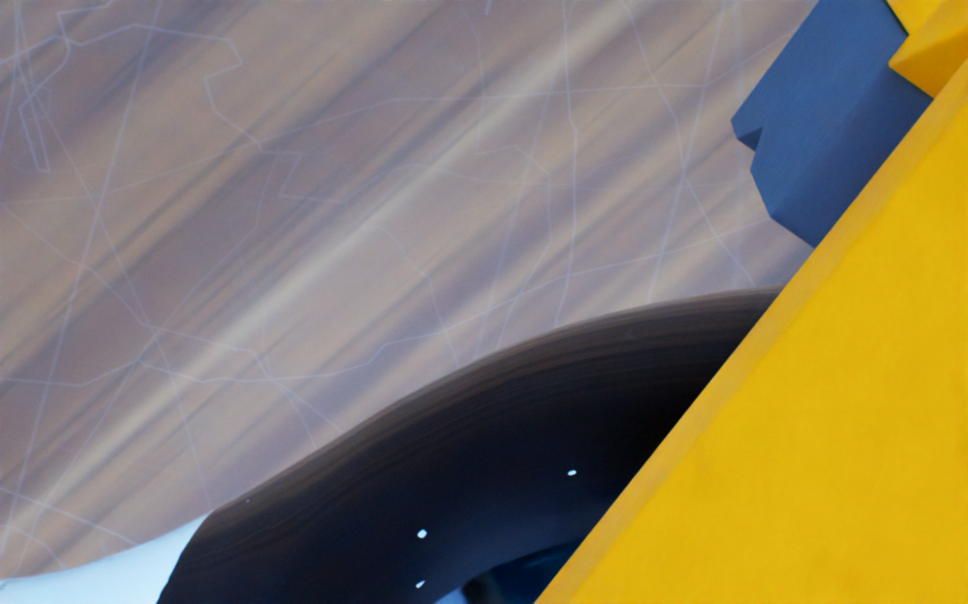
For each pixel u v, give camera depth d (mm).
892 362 66
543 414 127
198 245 260
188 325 263
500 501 123
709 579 68
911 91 109
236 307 263
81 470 268
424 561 123
